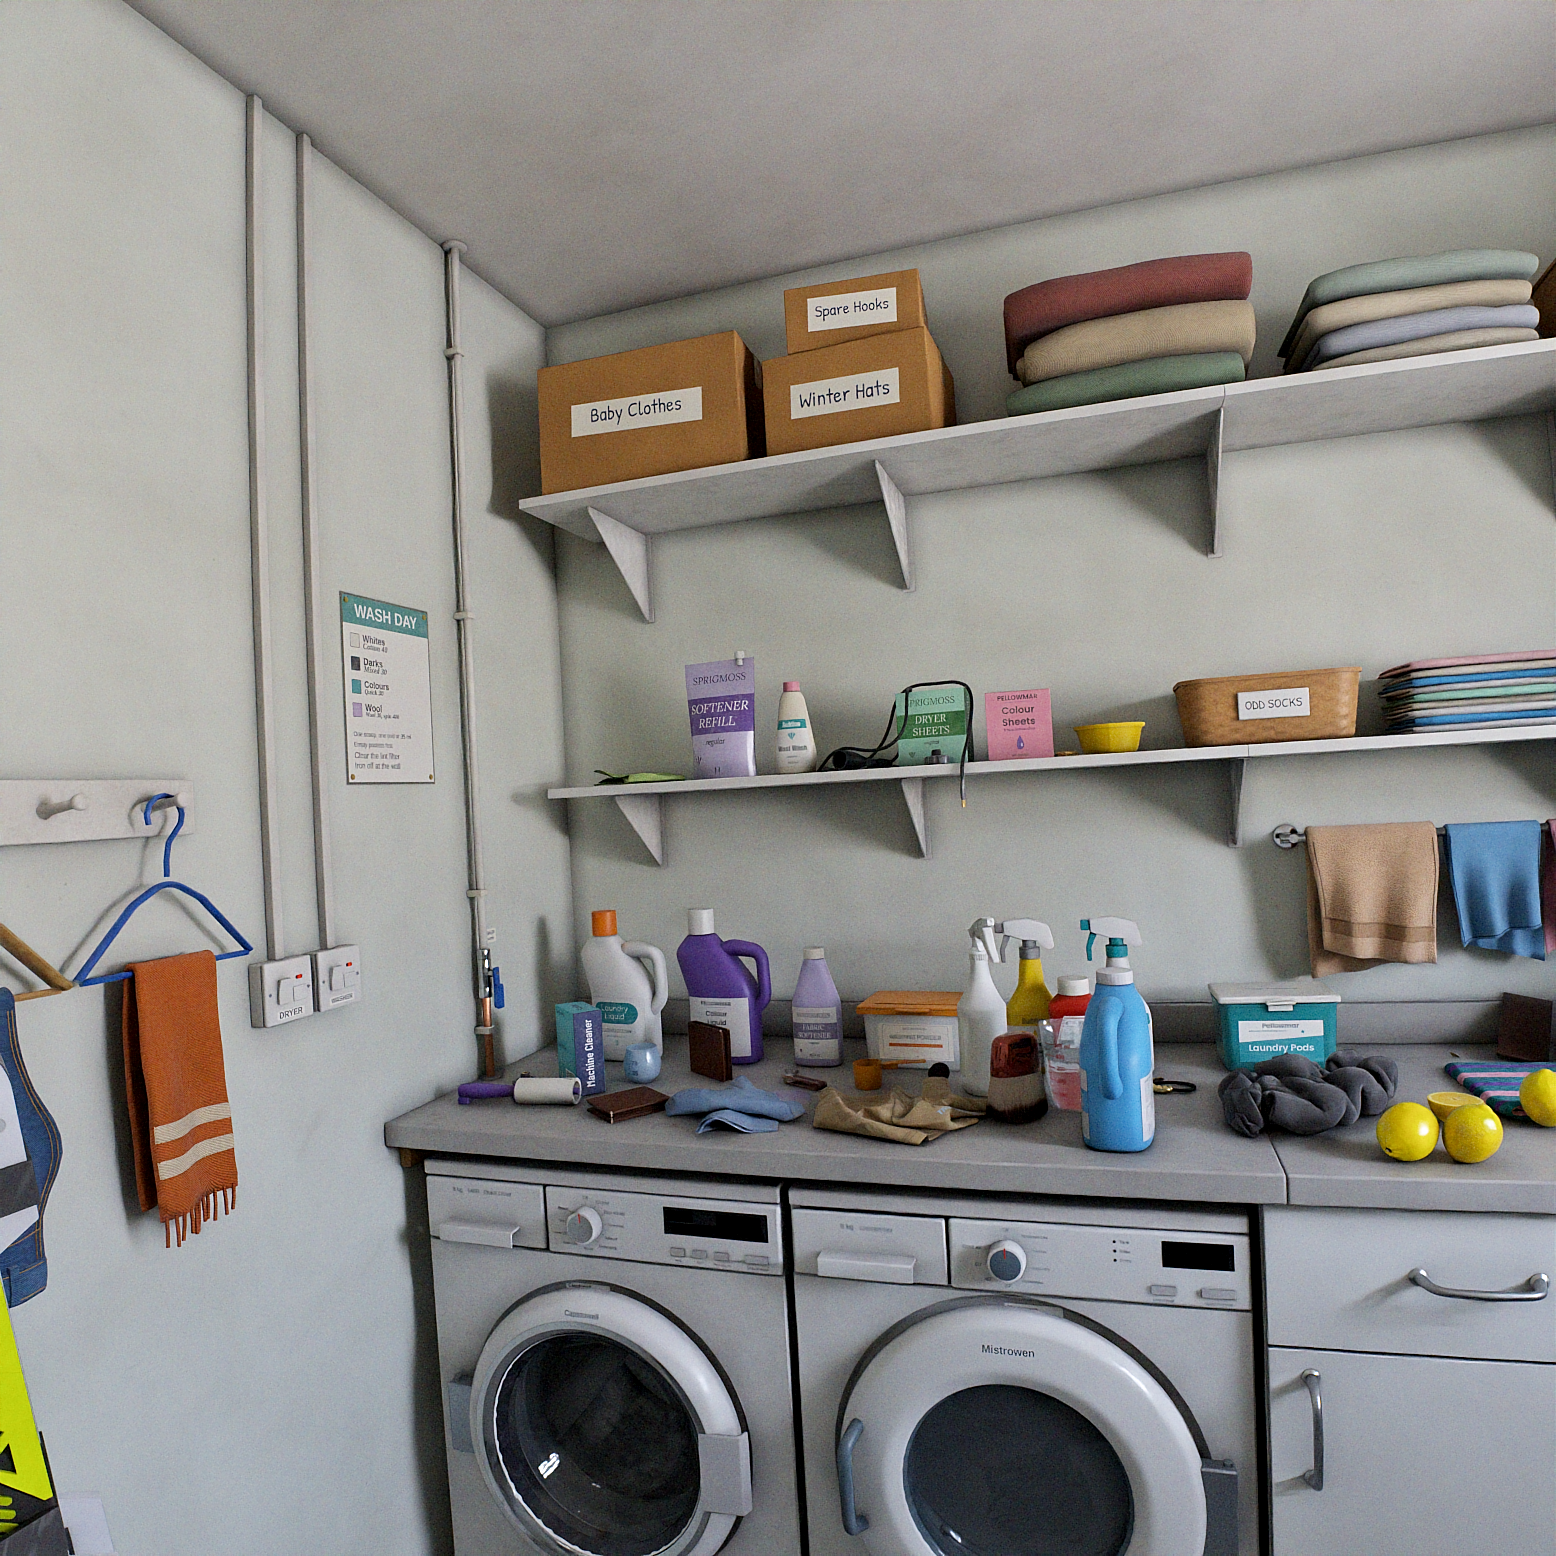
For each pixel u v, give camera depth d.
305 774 1.462
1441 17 1.358
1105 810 1.829
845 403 1.712
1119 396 1.580
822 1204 1.363
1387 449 1.684
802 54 1.408
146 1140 1.132
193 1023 1.179
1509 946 1.578
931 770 1.686
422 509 1.761
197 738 1.284
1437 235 1.658
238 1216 1.289
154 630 1.231
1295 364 1.624
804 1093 1.612
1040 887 1.865
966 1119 1.413
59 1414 1.036
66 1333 1.054
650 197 1.739
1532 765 1.612
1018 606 1.882
